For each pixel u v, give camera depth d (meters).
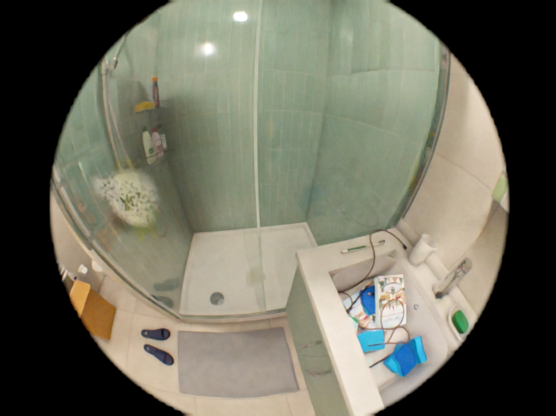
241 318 0.841
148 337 0.584
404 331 0.309
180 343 0.652
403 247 0.445
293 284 0.562
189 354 0.605
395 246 0.453
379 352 0.275
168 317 0.729
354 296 0.446
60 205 0.119
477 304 0.129
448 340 0.141
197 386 0.421
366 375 0.153
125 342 0.467
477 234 0.191
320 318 0.282
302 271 0.401
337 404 0.151
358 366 0.175
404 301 0.340
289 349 0.740
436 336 0.188
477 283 0.156
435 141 0.314
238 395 0.430
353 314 0.393
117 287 0.818
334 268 0.396
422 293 0.301
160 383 0.338
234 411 0.323
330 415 0.154
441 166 0.317
